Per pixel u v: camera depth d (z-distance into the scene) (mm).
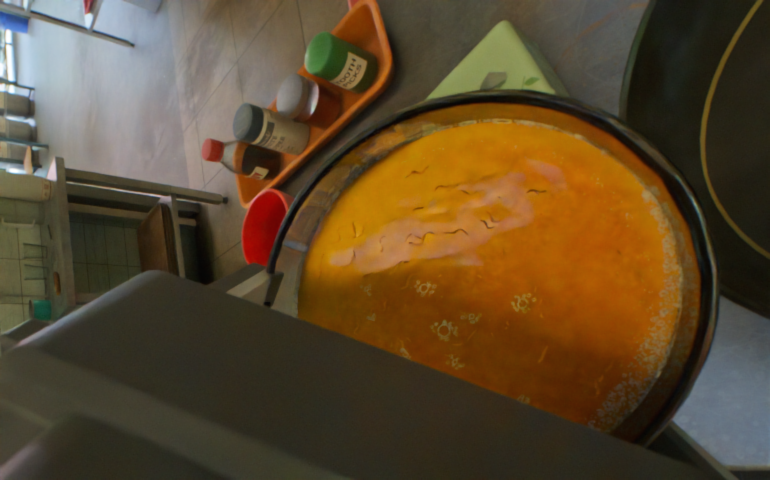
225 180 2094
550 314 81
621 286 73
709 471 67
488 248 84
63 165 1672
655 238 69
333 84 591
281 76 1700
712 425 311
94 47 3562
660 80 286
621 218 71
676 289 70
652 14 260
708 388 311
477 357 92
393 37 509
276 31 1698
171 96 2483
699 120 296
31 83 5895
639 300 72
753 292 258
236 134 614
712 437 311
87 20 2697
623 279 73
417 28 482
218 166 2135
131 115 2994
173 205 1942
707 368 311
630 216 70
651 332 73
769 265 274
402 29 498
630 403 77
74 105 4162
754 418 292
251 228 646
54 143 4937
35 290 1931
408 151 88
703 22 275
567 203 75
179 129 2434
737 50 278
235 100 1971
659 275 70
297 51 1613
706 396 313
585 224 74
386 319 101
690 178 299
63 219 1654
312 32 1540
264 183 736
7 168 5685
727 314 300
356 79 524
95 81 3593
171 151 2534
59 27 4477
